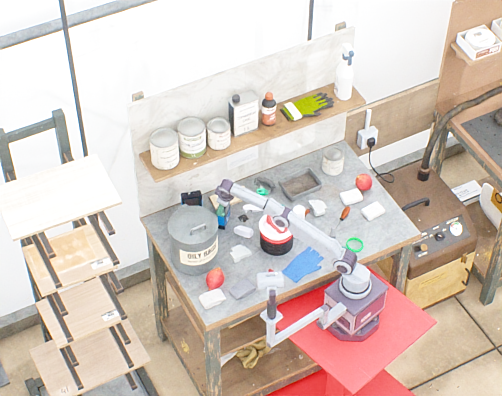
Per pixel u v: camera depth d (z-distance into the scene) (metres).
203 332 4.467
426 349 5.030
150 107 3.998
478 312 5.175
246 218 4.411
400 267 4.518
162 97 3.993
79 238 4.033
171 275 4.668
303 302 4.333
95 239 4.030
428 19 5.063
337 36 4.238
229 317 4.090
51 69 4.145
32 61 4.075
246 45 4.587
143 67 4.381
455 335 5.084
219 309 4.106
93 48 4.177
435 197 4.875
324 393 4.851
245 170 4.541
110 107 4.443
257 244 4.324
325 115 4.291
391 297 4.353
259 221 4.406
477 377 4.928
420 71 5.315
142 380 4.861
